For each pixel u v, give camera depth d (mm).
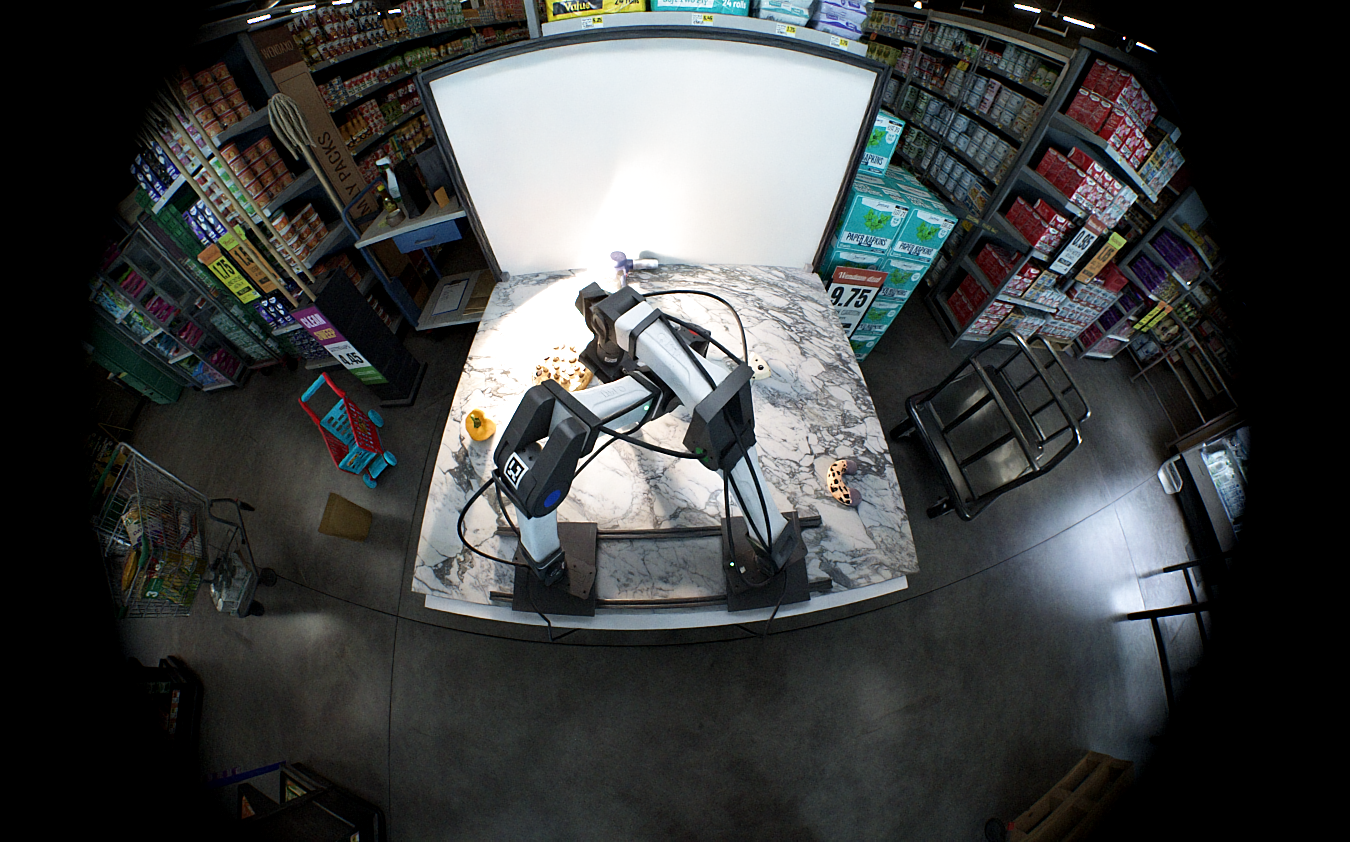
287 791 480
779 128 731
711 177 873
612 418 356
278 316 1310
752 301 1058
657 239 1064
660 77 627
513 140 728
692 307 1040
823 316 1032
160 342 1079
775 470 768
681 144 785
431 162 1097
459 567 645
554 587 615
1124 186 614
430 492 732
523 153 766
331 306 1051
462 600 609
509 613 607
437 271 1905
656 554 677
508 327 1010
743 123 728
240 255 836
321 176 891
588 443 344
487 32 2481
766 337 978
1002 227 1301
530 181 844
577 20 611
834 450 791
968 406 1330
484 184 824
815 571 647
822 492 737
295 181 890
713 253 1118
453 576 634
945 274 1888
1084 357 1967
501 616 602
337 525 1102
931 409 1247
